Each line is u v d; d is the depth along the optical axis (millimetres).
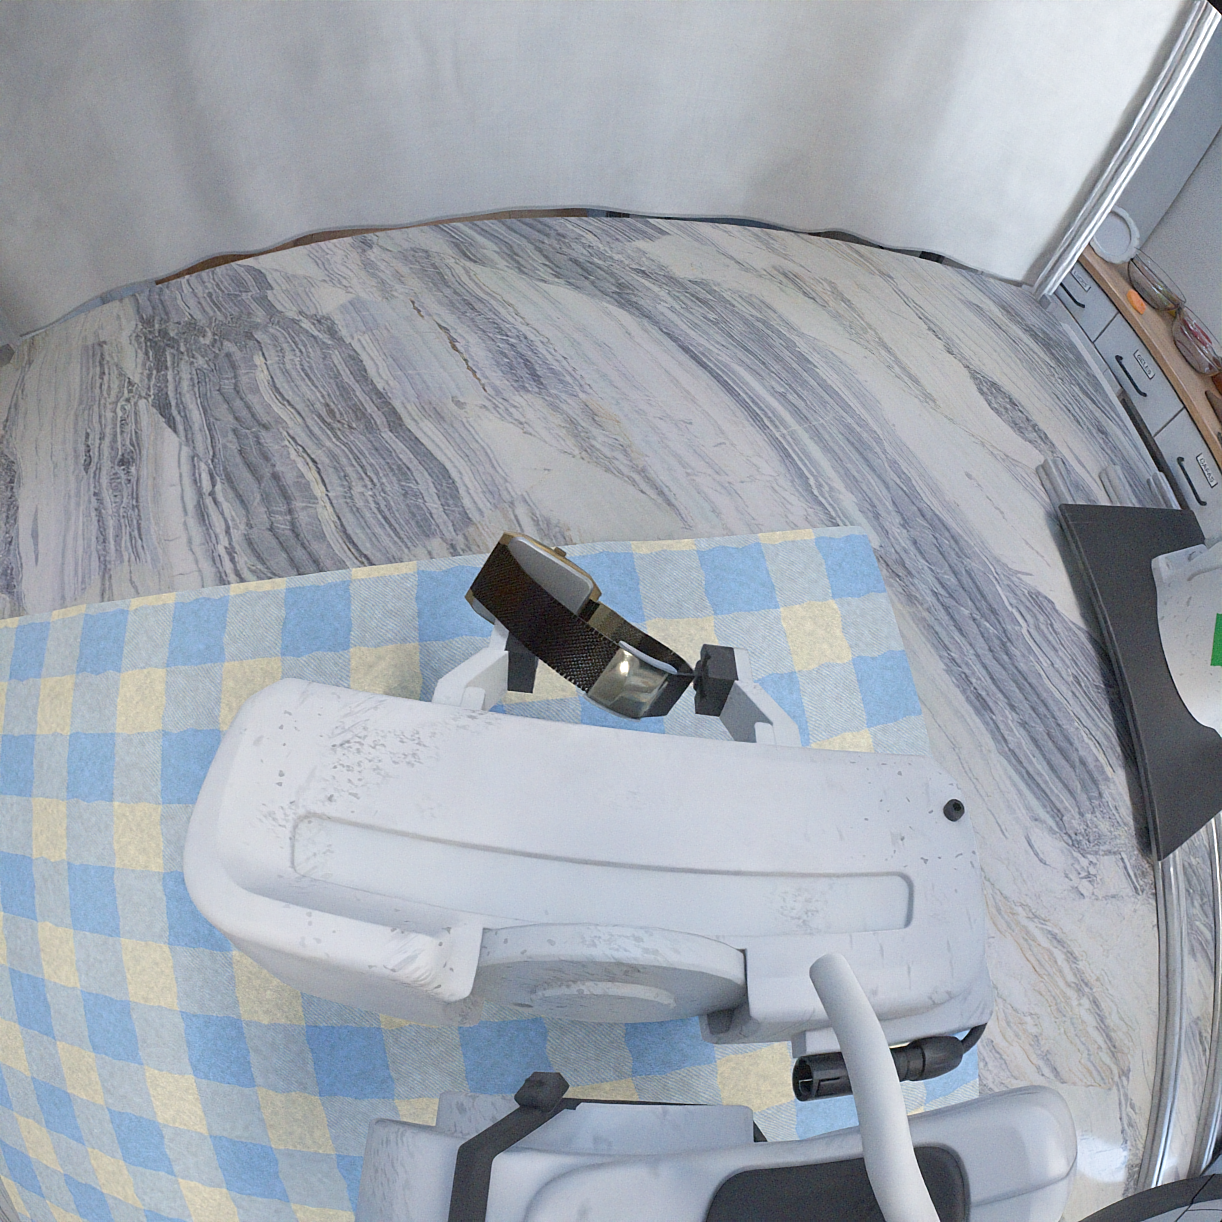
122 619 293
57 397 361
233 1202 165
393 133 365
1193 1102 191
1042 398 464
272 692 139
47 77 166
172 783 262
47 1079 166
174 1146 173
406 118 356
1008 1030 244
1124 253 842
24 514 315
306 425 360
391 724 139
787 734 163
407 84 325
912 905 116
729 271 466
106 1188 140
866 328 457
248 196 380
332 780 124
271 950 89
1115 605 341
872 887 122
